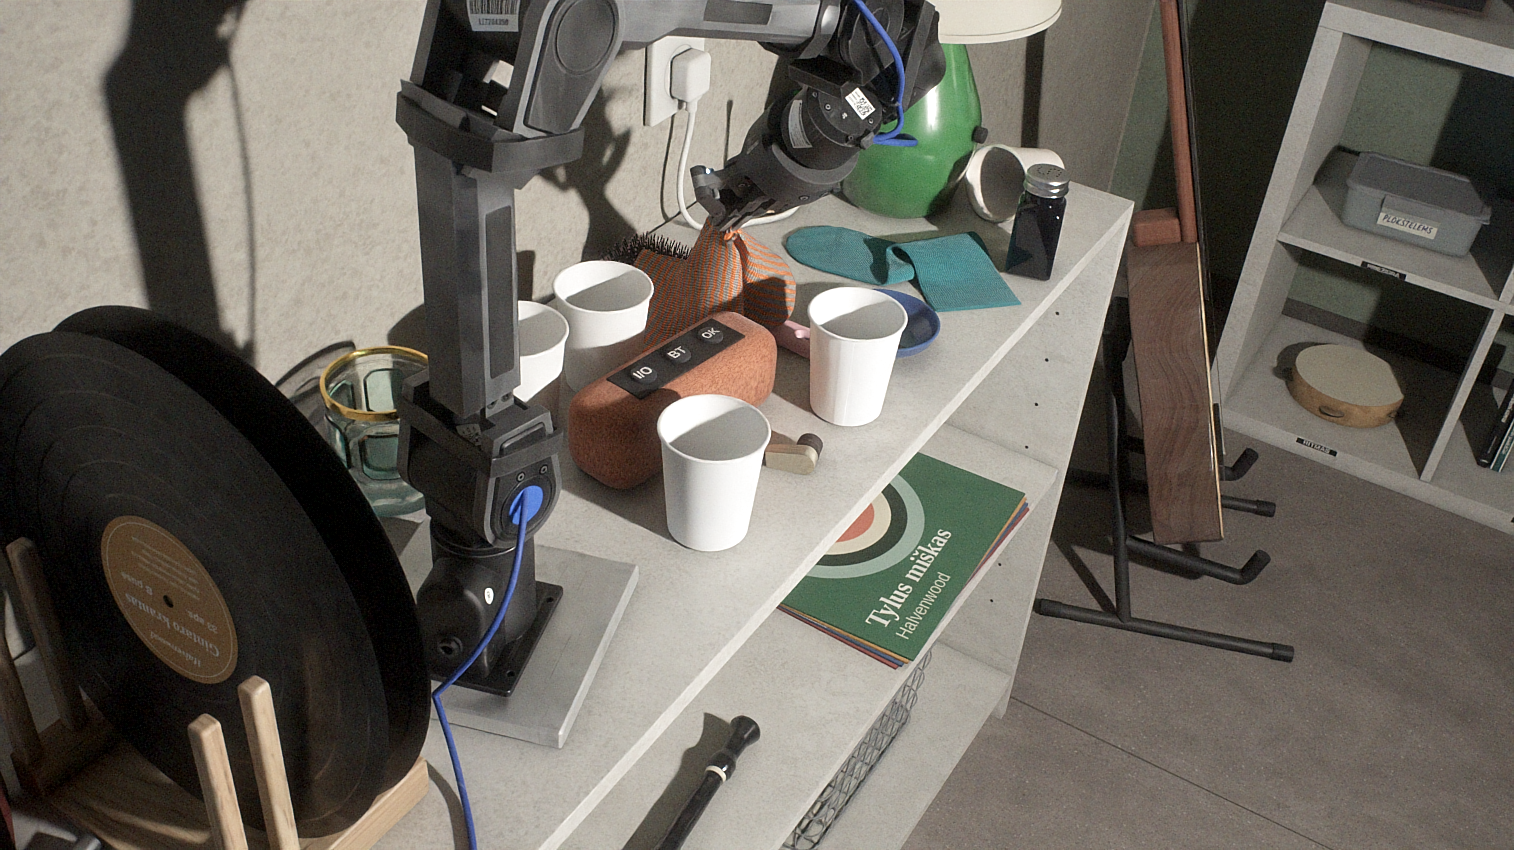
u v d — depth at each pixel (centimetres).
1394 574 232.2
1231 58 268.4
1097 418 260.4
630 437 105.8
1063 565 227.9
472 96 77.1
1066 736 199.6
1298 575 230.3
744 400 115.4
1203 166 281.3
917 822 177.0
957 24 128.0
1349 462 251.6
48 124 80.7
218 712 77.7
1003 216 148.6
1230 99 272.2
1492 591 230.7
